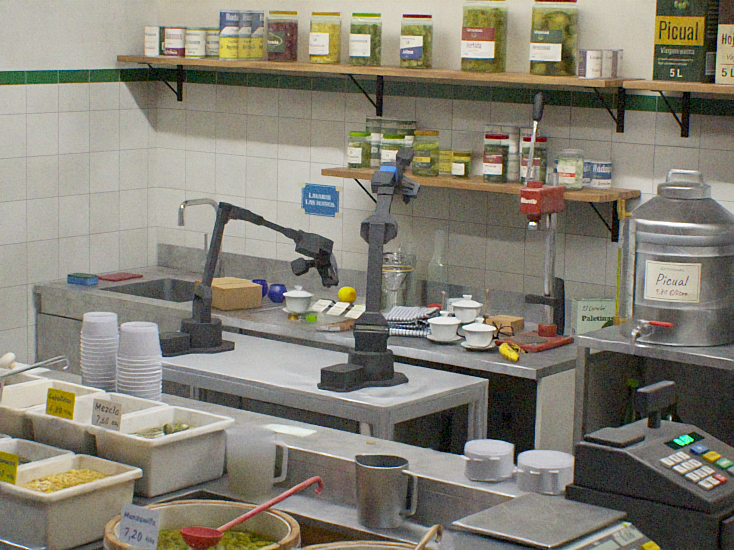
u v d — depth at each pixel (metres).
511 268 5.691
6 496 3.725
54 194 6.225
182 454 3.969
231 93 6.353
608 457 3.286
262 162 6.297
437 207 5.846
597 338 5.026
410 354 5.185
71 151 6.267
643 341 4.972
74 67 6.237
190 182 6.524
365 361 4.856
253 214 5.274
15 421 4.148
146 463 3.894
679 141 5.275
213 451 4.054
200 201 6.173
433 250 5.874
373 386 4.826
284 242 6.273
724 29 4.949
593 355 5.169
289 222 6.249
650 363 5.395
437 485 3.753
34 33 6.072
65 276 6.310
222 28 6.043
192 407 4.361
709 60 5.023
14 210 6.085
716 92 4.912
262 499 3.924
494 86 5.660
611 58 5.248
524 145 5.517
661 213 4.929
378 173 5.182
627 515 3.264
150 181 6.603
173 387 5.822
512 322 5.459
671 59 5.061
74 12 6.208
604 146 5.434
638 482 3.252
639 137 5.356
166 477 3.940
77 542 3.743
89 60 6.291
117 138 6.441
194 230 6.537
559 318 5.407
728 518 3.188
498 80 5.350
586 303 5.303
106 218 6.441
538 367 4.945
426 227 5.882
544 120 5.557
